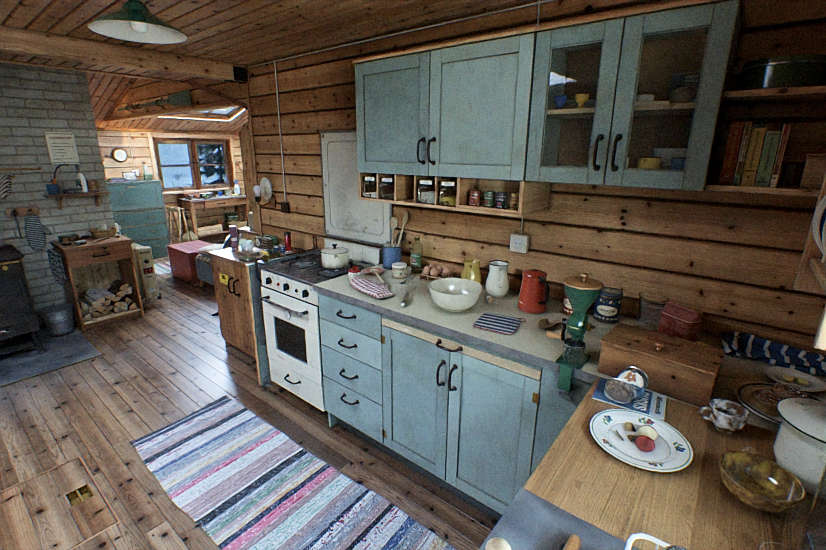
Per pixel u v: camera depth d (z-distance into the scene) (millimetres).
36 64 2897
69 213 3627
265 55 2689
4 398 2571
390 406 1933
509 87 1532
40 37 2121
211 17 1912
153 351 3203
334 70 2478
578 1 1581
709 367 1068
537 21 1683
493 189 1819
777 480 781
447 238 2219
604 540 691
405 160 1916
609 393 1084
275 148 3022
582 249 1777
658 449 897
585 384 1301
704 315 1545
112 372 2893
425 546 1630
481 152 1662
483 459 1649
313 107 2666
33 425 2322
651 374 1157
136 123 5582
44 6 1745
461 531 1701
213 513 1769
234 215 6999
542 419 1428
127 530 1686
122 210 5490
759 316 1435
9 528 1681
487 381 1553
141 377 2835
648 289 1645
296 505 1815
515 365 1448
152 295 4148
